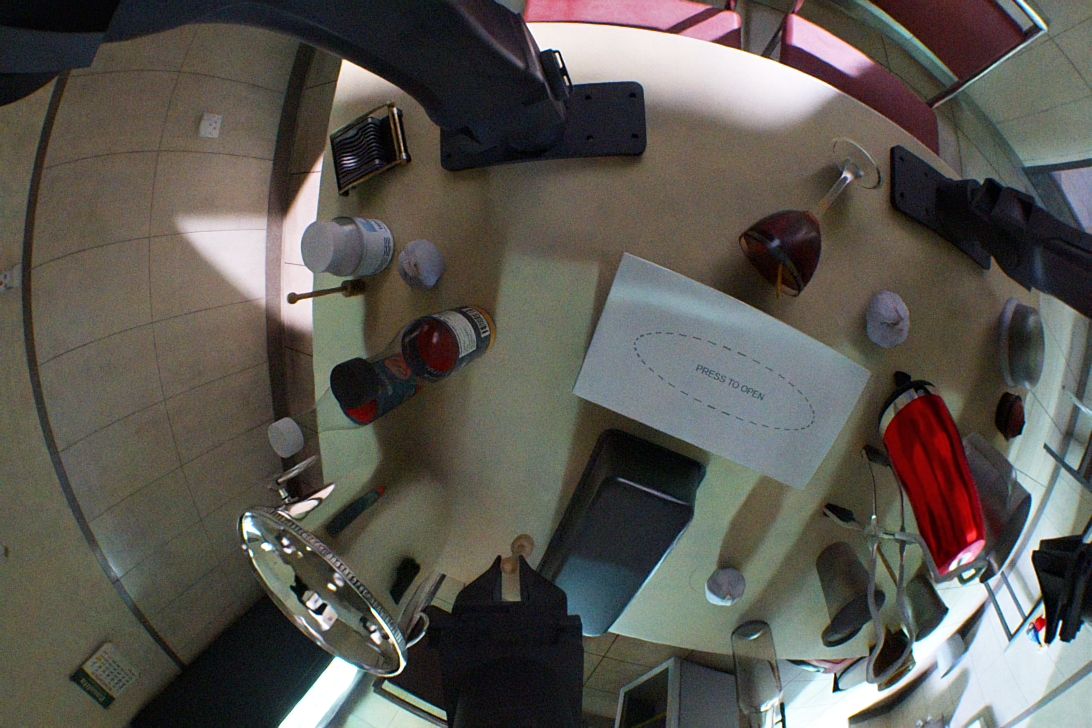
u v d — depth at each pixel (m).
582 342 0.345
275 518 0.239
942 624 0.840
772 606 0.366
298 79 1.045
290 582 0.338
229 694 0.884
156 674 0.659
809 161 0.231
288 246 1.344
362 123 0.313
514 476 0.413
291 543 0.350
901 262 0.222
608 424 0.361
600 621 0.362
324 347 0.446
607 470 0.319
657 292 0.245
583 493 0.378
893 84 0.284
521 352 0.366
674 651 1.391
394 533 0.313
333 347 0.441
